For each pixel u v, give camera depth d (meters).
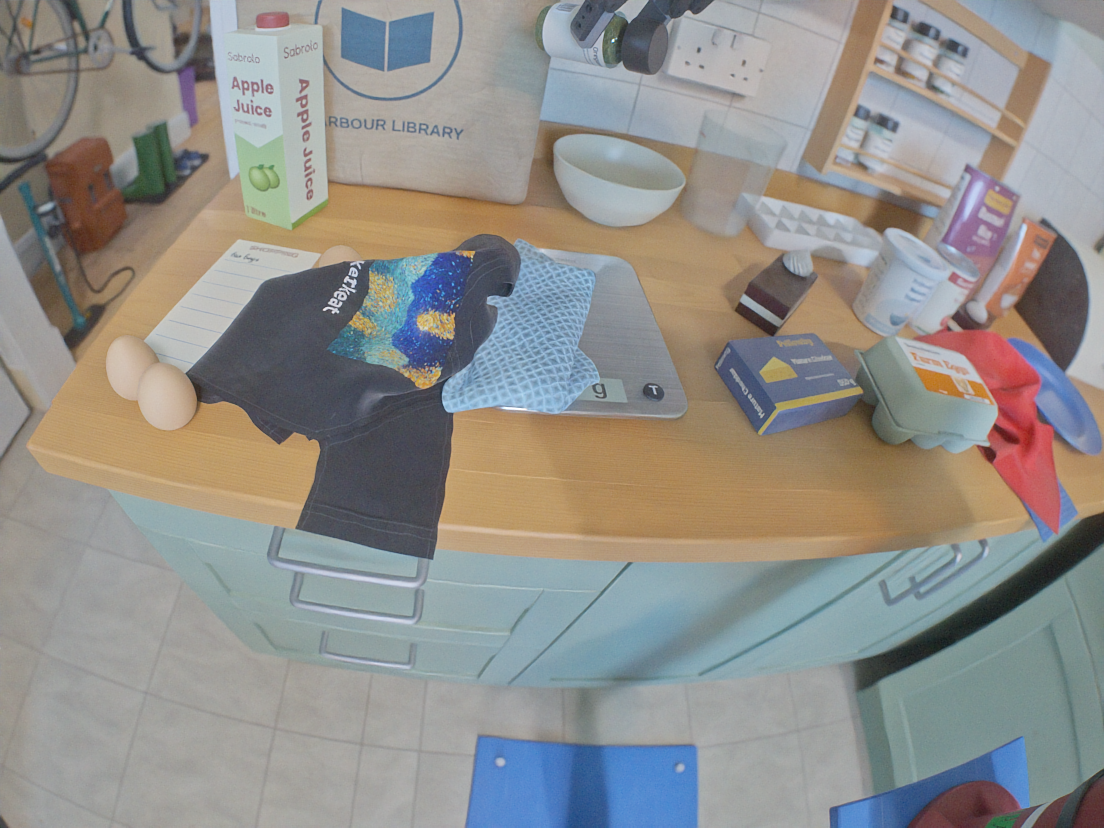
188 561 0.516
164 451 0.322
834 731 0.840
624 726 0.902
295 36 0.420
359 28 0.484
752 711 0.908
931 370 0.358
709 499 0.333
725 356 0.418
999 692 0.473
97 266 1.918
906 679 0.718
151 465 0.313
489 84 0.518
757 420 0.379
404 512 0.307
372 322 0.401
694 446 0.368
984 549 0.373
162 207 2.308
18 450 1.228
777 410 0.358
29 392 1.285
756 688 0.950
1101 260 0.515
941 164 0.654
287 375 0.354
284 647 0.802
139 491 0.321
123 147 2.379
